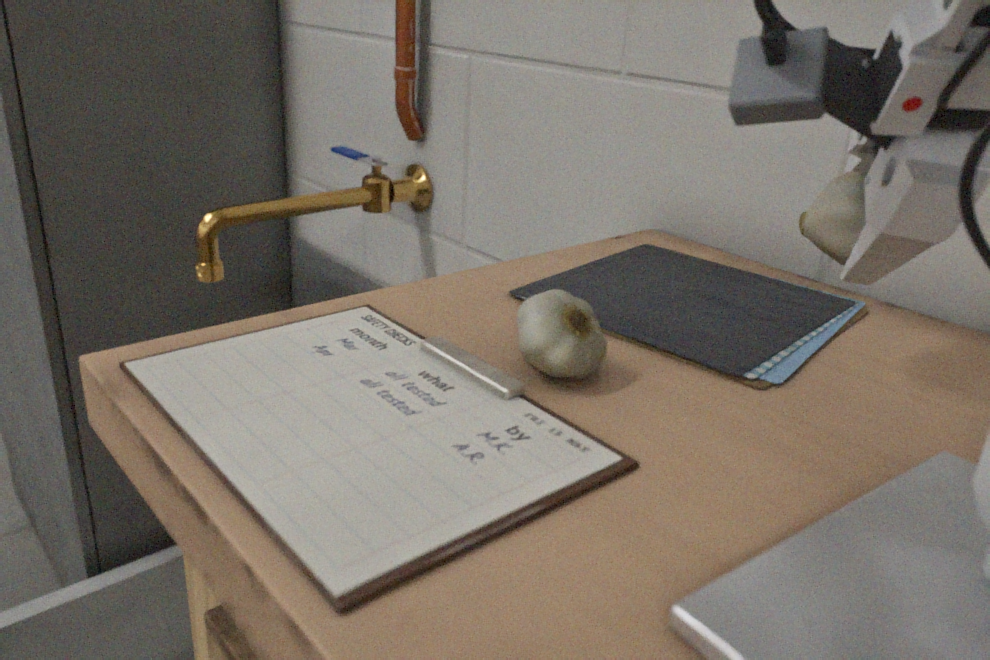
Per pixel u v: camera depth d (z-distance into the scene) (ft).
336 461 1.057
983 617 0.826
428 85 2.873
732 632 0.787
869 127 1.114
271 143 3.752
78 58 3.136
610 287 1.719
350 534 0.921
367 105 3.203
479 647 0.792
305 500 0.976
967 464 1.098
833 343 1.537
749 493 1.060
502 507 0.983
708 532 0.979
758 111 1.105
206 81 3.472
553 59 2.385
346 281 3.603
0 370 4.649
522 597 0.859
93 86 3.200
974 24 0.984
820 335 1.551
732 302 1.673
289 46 3.581
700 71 2.014
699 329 1.529
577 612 0.843
